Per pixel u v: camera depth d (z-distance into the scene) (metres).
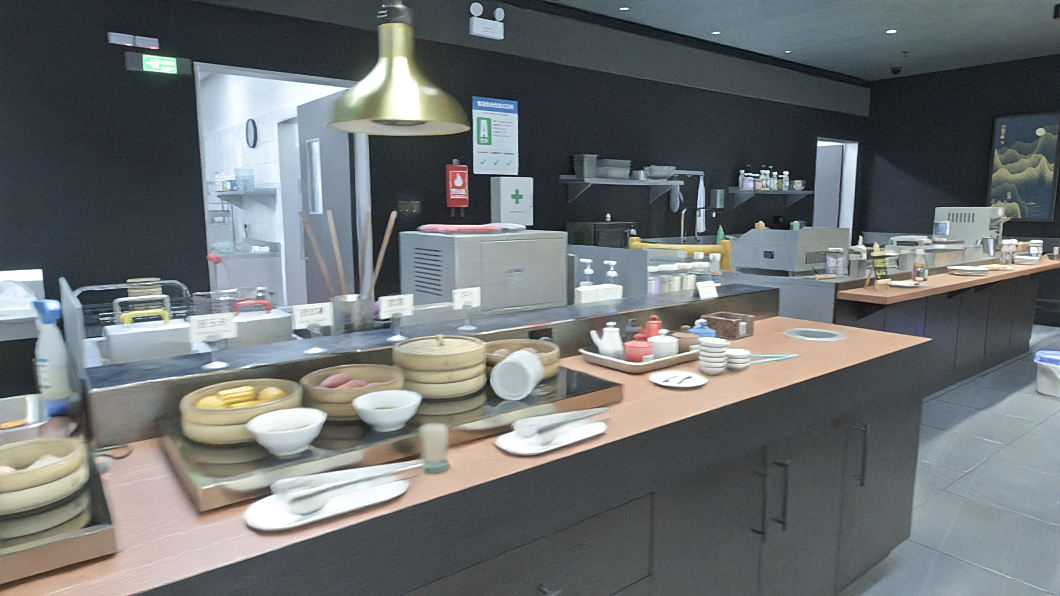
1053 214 6.881
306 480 1.030
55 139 3.226
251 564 0.878
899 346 2.153
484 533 1.122
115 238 3.429
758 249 3.891
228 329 1.419
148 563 0.859
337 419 1.291
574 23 5.131
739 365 1.823
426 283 2.184
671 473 1.431
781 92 7.007
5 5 3.055
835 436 1.928
